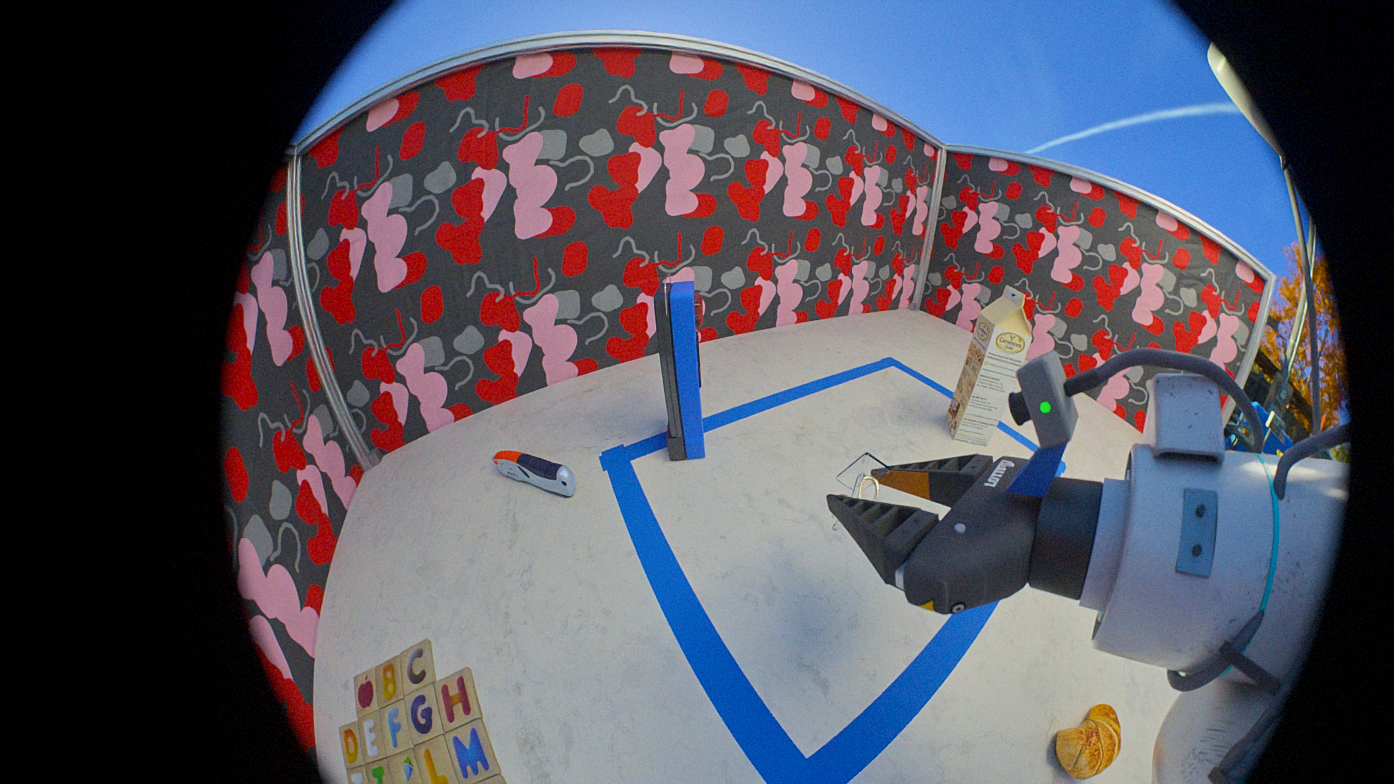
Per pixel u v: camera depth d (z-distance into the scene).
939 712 0.207
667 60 0.364
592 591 0.277
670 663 0.236
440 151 0.212
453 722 0.121
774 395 0.602
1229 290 0.258
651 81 0.379
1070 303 0.762
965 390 0.502
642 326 0.668
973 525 0.138
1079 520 0.103
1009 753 0.162
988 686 0.219
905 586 0.135
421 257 0.287
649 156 0.476
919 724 0.201
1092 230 0.605
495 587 0.250
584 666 0.217
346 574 0.154
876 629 0.276
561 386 0.589
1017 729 0.179
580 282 0.532
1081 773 0.109
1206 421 0.054
